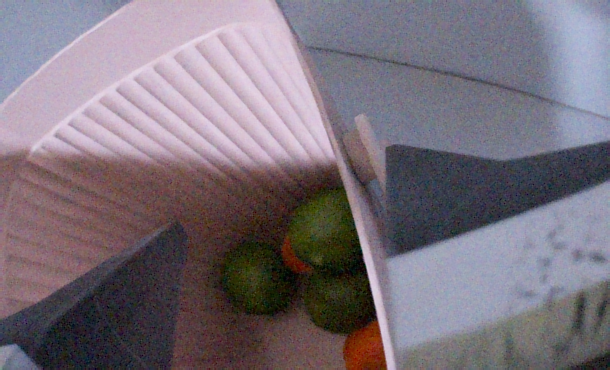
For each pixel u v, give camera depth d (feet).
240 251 1.302
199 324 1.203
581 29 0.916
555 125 1.267
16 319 0.234
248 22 0.647
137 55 0.677
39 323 0.208
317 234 1.043
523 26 1.032
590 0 0.808
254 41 0.682
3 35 1.189
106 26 0.601
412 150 0.281
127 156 0.887
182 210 1.140
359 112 1.529
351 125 1.525
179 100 0.796
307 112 0.874
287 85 0.793
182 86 0.763
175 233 0.363
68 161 0.824
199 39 0.676
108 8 1.541
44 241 0.813
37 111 0.699
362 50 1.553
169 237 0.353
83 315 0.234
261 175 1.104
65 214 0.876
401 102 1.484
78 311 0.231
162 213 1.114
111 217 0.994
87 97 0.724
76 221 0.905
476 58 1.286
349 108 1.547
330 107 0.459
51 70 0.637
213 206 1.169
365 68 1.573
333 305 1.111
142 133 0.836
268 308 1.269
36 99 0.675
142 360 0.268
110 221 0.999
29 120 0.707
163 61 0.701
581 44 0.967
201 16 0.634
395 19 1.281
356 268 1.146
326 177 1.161
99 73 0.685
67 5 1.375
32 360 0.185
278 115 0.883
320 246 1.044
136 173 0.949
